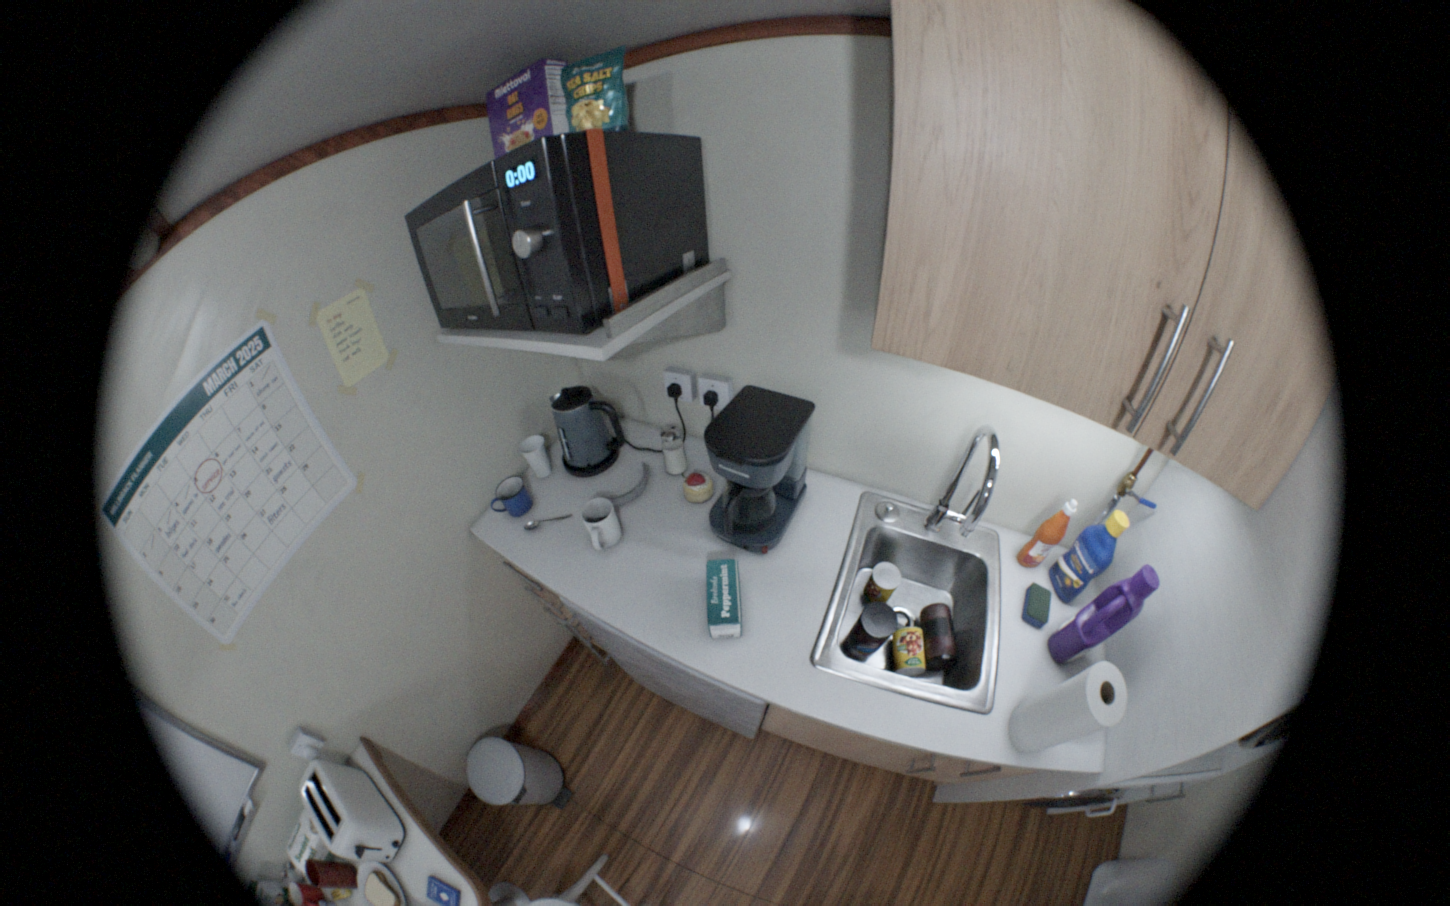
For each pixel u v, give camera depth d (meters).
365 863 0.267
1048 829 0.640
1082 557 0.559
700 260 0.669
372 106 0.231
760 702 0.642
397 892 0.250
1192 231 0.101
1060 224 0.211
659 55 0.420
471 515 0.908
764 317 0.773
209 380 0.195
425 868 0.340
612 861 0.849
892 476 0.889
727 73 0.426
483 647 1.018
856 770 1.088
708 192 0.623
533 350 0.528
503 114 0.405
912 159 0.252
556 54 0.359
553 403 0.919
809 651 0.648
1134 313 0.207
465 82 0.333
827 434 0.904
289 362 0.359
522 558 0.831
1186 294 0.145
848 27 0.286
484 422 0.882
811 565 0.788
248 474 0.309
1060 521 0.593
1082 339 0.266
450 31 0.161
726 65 0.414
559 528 0.897
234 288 0.195
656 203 0.495
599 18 0.266
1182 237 0.116
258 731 0.240
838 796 1.018
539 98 0.372
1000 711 0.489
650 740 1.234
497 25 0.197
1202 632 0.219
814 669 0.621
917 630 0.739
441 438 0.766
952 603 0.841
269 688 0.311
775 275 0.695
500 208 0.368
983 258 0.283
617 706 1.338
